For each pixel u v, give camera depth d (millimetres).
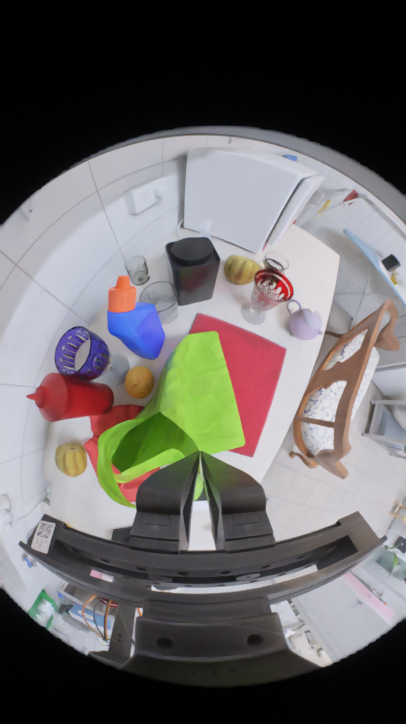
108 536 372
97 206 108
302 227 839
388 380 1307
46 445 342
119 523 379
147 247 352
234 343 405
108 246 230
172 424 258
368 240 557
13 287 85
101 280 295
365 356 555
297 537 53
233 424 394
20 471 235
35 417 280
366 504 1662
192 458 115
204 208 273
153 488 65
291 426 1414
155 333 311
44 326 210
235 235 357
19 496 221
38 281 132
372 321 645
